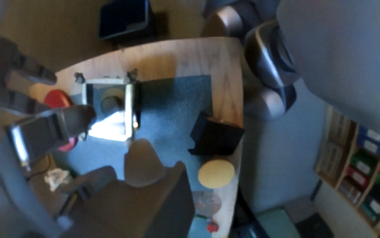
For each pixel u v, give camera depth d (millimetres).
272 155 1096
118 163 277
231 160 270
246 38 231
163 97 242
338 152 775
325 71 88
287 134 1048
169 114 249
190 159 270
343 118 735
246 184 1171
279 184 1185
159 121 252
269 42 195
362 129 484
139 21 839
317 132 1043
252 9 239
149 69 231
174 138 260
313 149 1089
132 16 746
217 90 238
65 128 67
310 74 117
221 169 252
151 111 248
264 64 222
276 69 210
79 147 273
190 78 234
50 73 135
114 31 718
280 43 165
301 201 1185
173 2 820
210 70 231
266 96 294
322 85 104
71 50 445
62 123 65
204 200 297
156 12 841
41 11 195
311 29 77
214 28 289
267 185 1182
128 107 163
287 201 1269
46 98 226
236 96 240
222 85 236
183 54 225
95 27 598
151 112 249
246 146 1074
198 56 225
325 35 64
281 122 1022
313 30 75
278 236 841
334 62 69
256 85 390
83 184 73
